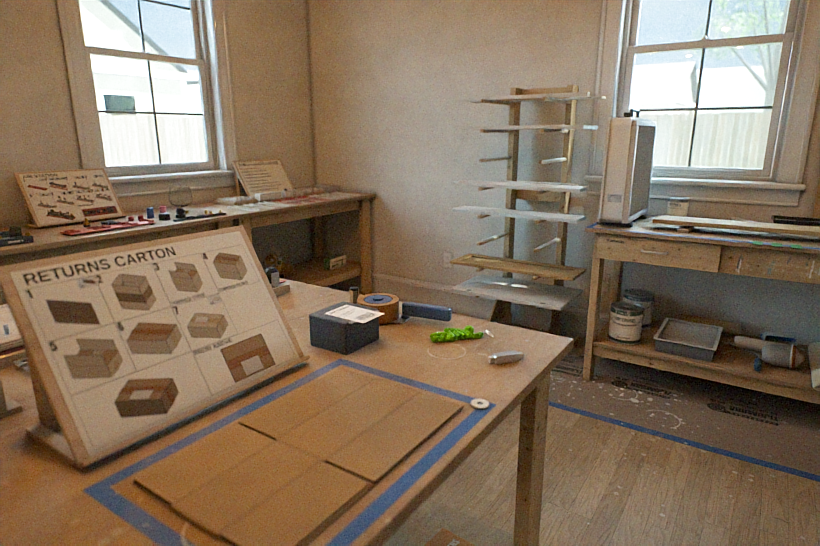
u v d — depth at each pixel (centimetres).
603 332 302.4
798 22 268.2
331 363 112.3
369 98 413.5
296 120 435.7
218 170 385.3
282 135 425.7
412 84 389.9
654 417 257.5
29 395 98.9
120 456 80.1
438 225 403.0
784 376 247.4
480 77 359.8
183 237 103.0
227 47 371.1
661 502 198.3
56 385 78.0
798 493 203.1
